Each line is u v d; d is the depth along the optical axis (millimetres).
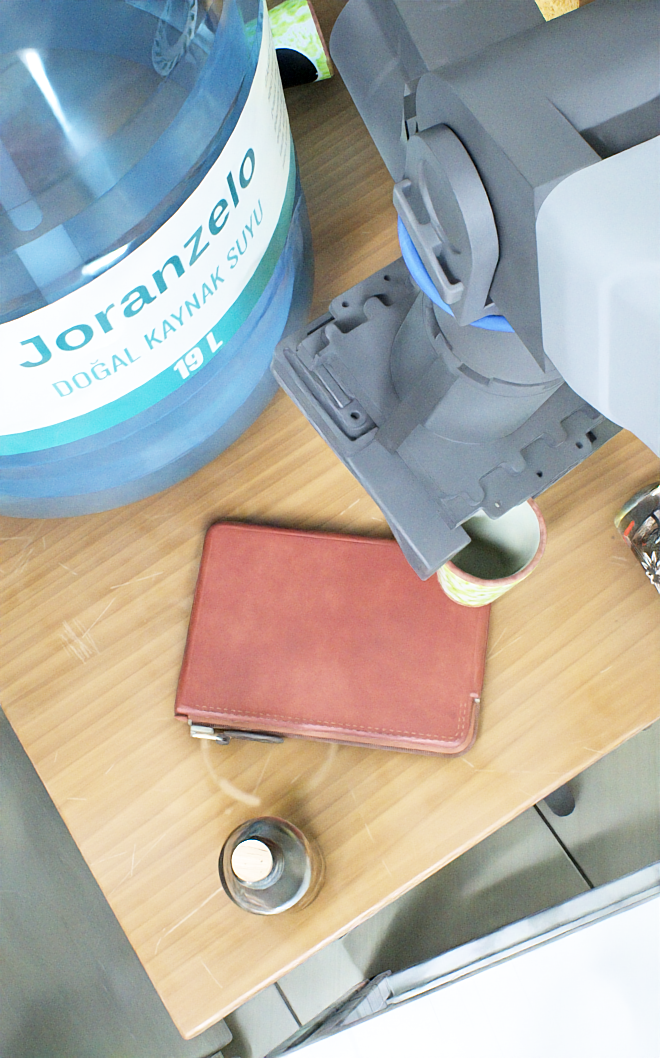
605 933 545
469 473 410
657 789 1246
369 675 550
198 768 558
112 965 928
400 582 563
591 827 1240
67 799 559
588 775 1257
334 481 598
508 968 544
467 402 380
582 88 240
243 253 474
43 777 563
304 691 551
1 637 588
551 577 572
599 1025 533
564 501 583
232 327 501
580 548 575
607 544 574
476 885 1232
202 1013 522
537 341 268
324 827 543
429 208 280
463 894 1230
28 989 728
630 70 241
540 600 568
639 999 535
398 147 340
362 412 427
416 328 379
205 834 547
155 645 579
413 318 384
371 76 340
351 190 653
